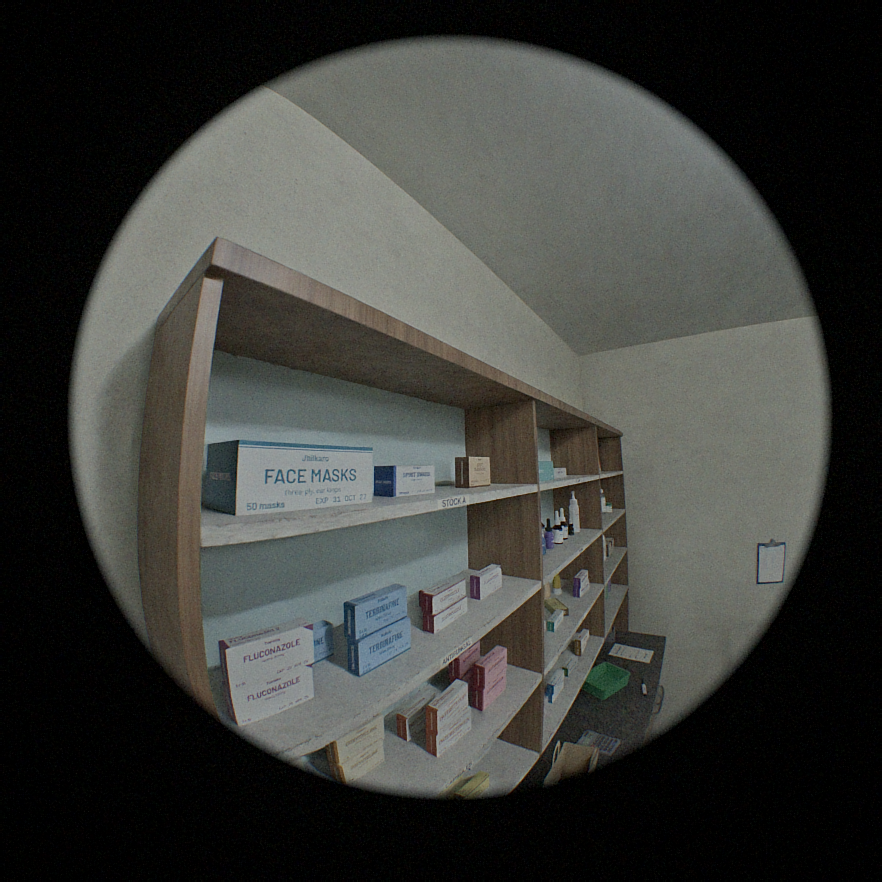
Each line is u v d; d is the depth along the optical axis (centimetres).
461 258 111.6
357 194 74.4
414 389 73.1
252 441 33.9
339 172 70.2
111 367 35.8
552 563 94.8
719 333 184.0
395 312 81.6
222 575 43.0
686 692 165.9
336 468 42.3
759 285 130.5
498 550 87.8
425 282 93.2
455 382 67.7
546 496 148.7
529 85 58.8
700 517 180.3
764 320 165.8
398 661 45.9
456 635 54.0
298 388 56.5
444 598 58.7
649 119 63.1
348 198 72.0
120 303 36.8
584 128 68.6
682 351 195.8
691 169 76.1
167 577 24.8
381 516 40.9
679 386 195.2
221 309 34.0
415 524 76.9
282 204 58.1
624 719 113.4
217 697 32.9
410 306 86.7
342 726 32.1
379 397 71.8
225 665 29.6
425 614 55.9
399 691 39.5
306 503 38.3
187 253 44.3
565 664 111.7
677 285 137.4
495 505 89.9
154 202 39.6
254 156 53.4
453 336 102.3
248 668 30.9
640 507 200.7
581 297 151.3
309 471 39.1
